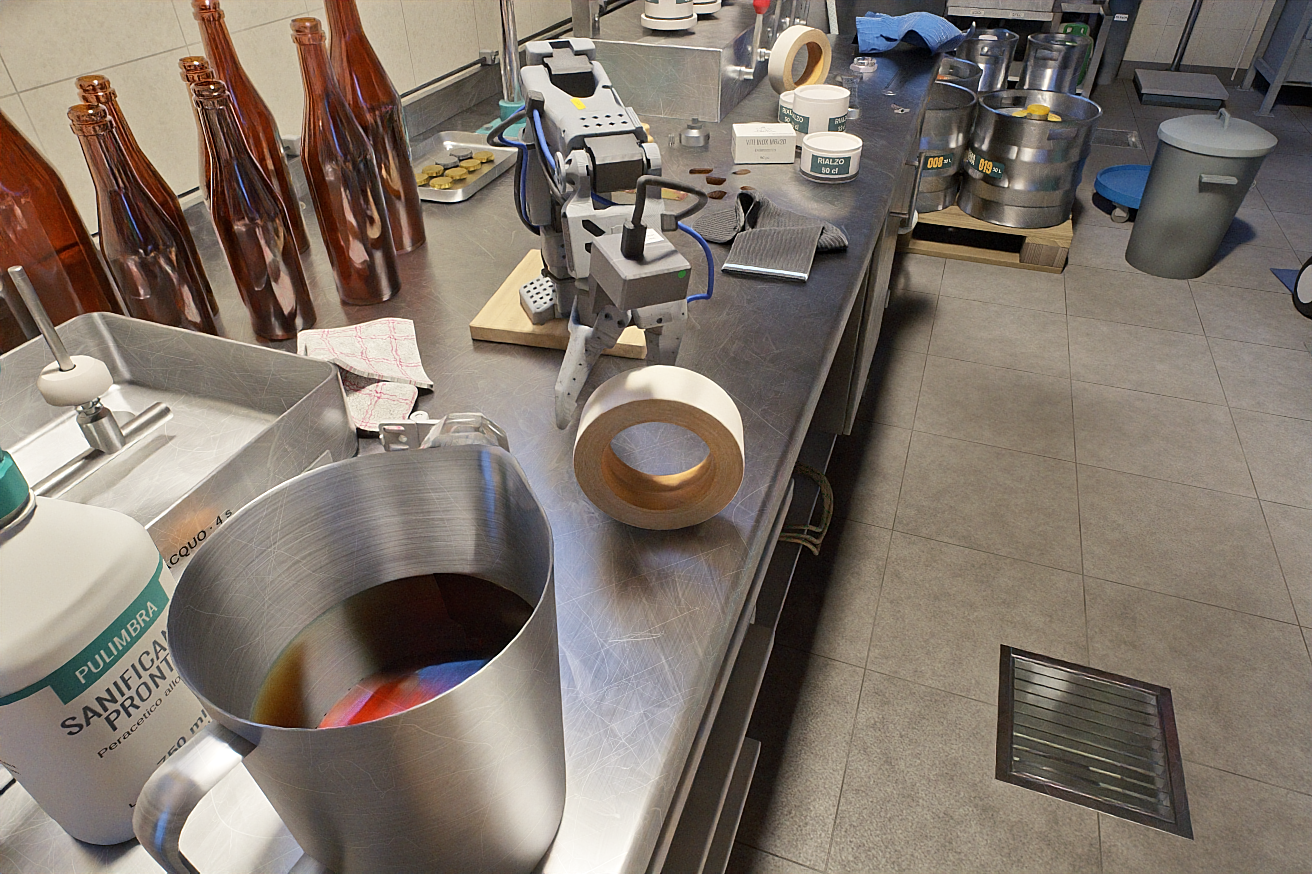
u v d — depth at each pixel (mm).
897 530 1842
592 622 505
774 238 916
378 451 643
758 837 1293
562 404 517
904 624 1630
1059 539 1816
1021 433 2126
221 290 862
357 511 378
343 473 364
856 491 1949
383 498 379
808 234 918
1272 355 2421
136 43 841
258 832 402
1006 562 1762
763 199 977
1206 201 2629
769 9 1498
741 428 545
